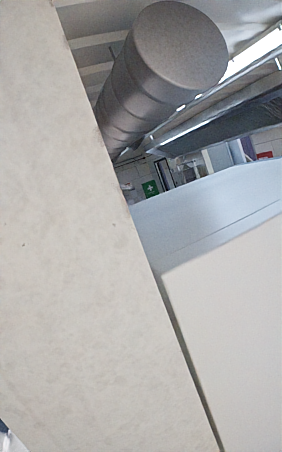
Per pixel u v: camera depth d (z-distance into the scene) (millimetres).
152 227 420
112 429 124
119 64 500
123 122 685
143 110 573
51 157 104
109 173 112
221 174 806
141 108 565
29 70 97
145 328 124
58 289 109
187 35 424
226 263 248
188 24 422
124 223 116
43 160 103
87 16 527
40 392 110
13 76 95
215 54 445
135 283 120
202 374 254
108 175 112
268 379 290
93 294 114
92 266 113
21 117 98
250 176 573
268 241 264
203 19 431
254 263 260
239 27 825
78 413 117
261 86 1815
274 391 299
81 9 491
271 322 278
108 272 116
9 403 105
